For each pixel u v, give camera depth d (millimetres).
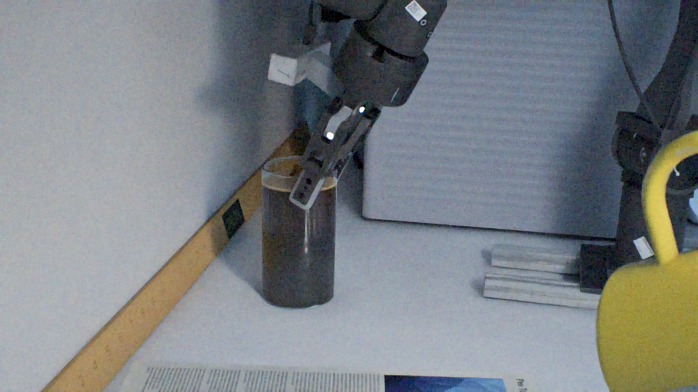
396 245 1087
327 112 808
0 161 604
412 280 989
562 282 940
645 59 1045
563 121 1080
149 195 868
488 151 1106
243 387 765
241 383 771
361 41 810
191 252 974
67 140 695
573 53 1056
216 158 1065
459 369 804
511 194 1116
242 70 1143
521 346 849
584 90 1066
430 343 850
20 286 642
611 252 994
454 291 964
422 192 1135
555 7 1045
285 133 1397
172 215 934
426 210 1141
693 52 839
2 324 622
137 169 834
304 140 1475
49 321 689
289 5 1360
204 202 1034
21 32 618
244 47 1144
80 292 737
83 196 729
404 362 814
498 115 1091
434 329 878
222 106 1073
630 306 358
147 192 863
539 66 1067
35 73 640
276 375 785
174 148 925
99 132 750
